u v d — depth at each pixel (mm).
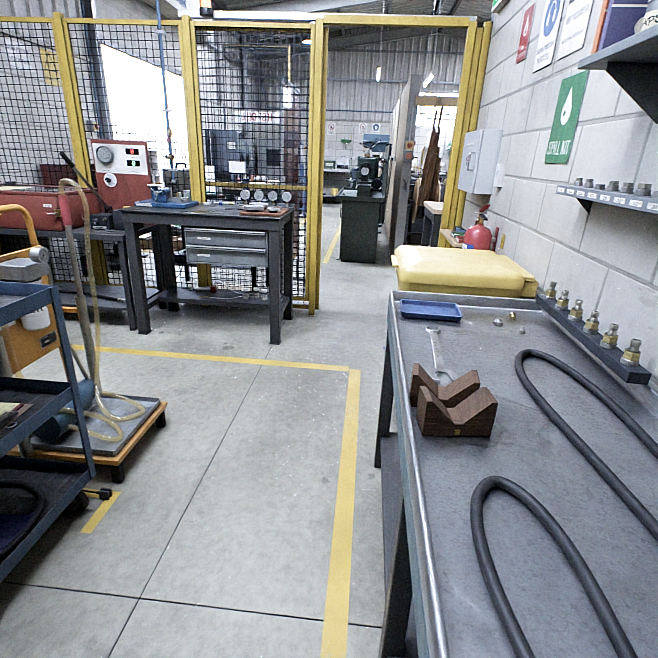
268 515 1607
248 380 2544
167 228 3307
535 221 1808
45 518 1345
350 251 5416
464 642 488
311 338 3160
